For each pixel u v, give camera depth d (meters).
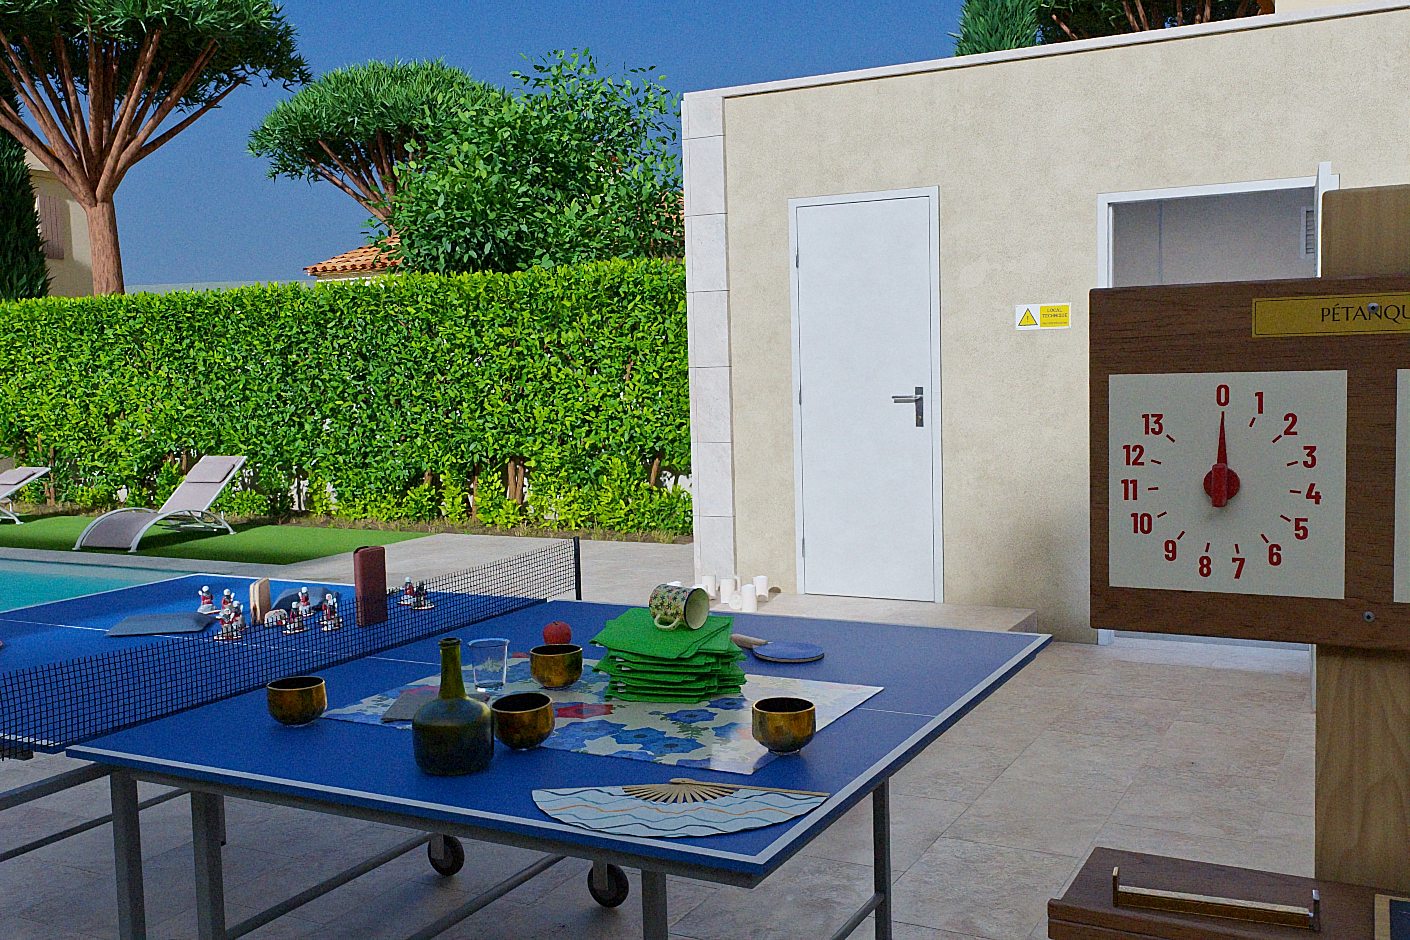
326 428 13.400
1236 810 4.119
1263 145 5.902
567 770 2.174
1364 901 1.252
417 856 3.921
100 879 3.823
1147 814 4.103
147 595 3.983
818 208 6.887
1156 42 6.069
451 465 11.962
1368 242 1.239
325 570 9.432
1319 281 1.241
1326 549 1.258
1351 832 1.291
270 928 3.453
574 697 2.630
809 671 2.800
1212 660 6.052
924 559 6.787
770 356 7.098
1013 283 6.464
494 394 11.508
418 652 3.091
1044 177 6.352
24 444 14.811
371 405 12.521
